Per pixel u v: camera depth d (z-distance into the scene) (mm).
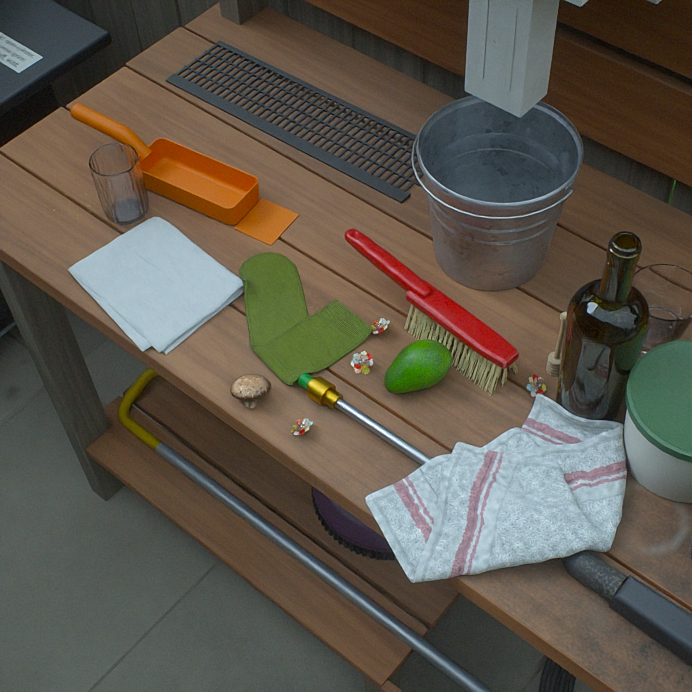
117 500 2220
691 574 1164
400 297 1416
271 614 2057
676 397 1169
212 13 1808
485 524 1178
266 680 1979
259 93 1678
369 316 1398
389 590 1863
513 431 1261
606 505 1198
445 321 1313
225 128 1631
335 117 1636
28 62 1744
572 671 1130
